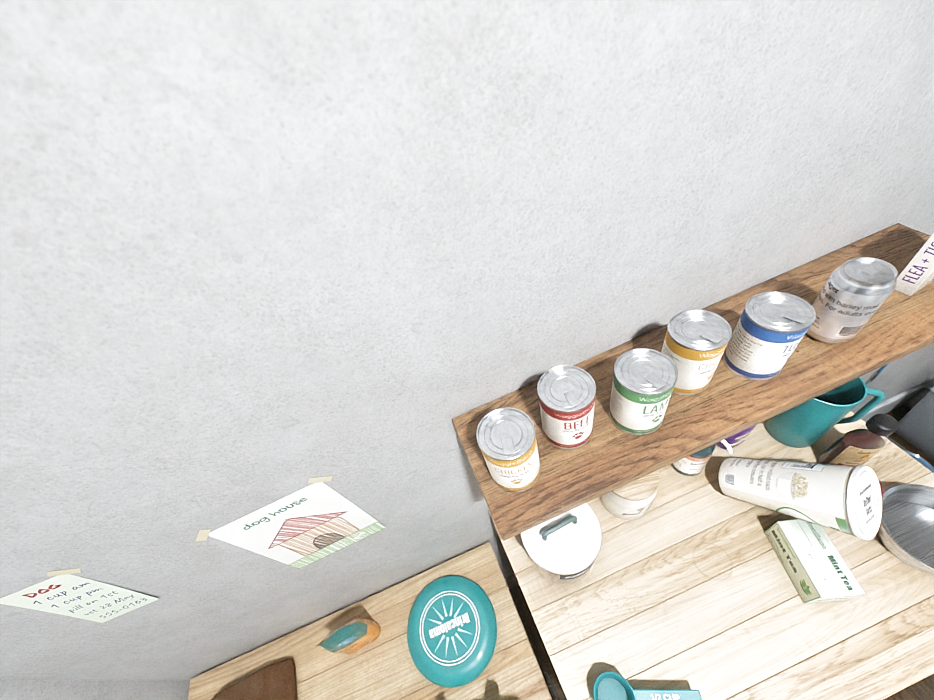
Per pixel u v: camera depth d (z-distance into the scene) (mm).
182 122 287
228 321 407
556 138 390
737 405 563
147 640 866
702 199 513
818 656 702
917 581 735
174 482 547
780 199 564
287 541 767
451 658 977
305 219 363
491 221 430
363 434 616
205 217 334
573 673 764
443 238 425
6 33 233
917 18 434
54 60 246
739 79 413
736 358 578
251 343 435
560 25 325
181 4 248
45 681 829
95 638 780
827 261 690
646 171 454
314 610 1091
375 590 1148
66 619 696
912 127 553
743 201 542
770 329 507
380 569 1044
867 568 763
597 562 875
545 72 346
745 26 377
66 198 295
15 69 243
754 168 506
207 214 333
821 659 699
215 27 260
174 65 266
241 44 269
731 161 486
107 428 448
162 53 260
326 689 1022
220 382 457
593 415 549
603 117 392
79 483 490
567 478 552
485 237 442
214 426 500
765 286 687
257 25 266
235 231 350
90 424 437
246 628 1013
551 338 608
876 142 550
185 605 812
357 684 1013
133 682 995
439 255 438
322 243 384
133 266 342
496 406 657
